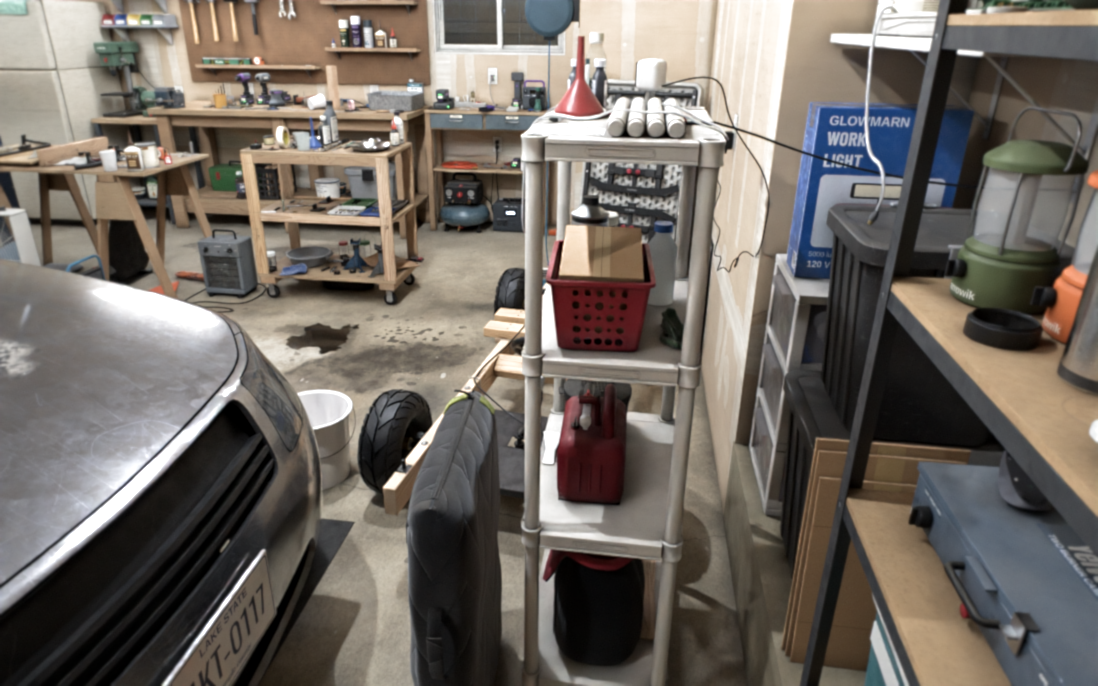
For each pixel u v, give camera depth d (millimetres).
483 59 5420
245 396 1537
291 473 1565
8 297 1689
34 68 5212
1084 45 599
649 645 1749
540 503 1597
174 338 1666
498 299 3535
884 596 966
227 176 5798
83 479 1180
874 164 1653
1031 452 639
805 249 1754
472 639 1436
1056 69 1405
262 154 3878
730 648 1874
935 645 877
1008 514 969
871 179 1667
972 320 824
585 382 1857
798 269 1775
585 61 1570
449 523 1290
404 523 2337
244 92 5591
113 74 5577
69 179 4533
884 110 1607
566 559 1634
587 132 1253
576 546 1499
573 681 1651
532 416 1403
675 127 1182
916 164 946
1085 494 562
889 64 1772
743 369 2157
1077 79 1335
